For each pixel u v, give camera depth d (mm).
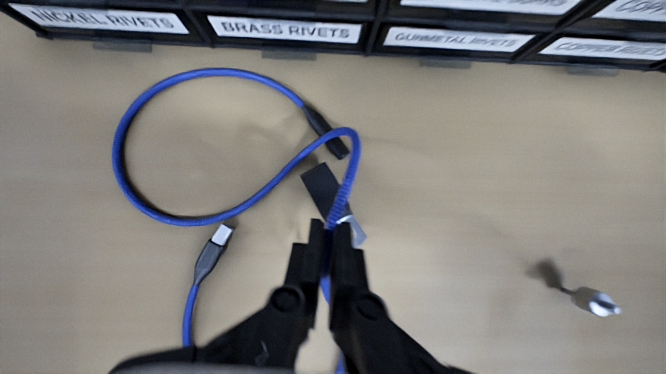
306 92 187
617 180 195
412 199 185
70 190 173
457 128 192
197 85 183
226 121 183
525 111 196
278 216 179
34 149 174
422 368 67
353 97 189
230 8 146
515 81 197
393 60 193
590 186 194
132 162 177
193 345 70
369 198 184
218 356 64
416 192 186
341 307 84
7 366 163
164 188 176
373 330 72
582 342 184
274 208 180
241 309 173
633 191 195
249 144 182
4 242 168
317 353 173
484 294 183
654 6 138
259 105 185
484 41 171
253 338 66
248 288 174
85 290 169
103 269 170
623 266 190
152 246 173
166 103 181
